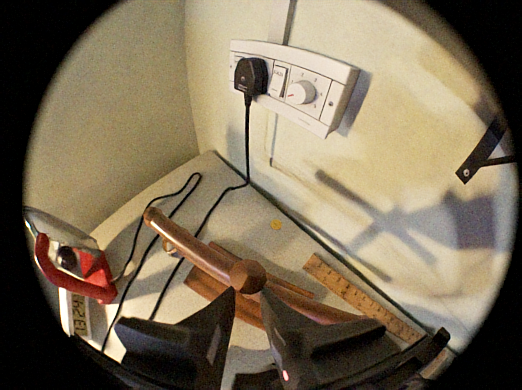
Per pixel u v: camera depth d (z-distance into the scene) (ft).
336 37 0.399
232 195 1.291
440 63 0.211
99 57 0.453
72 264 0.459
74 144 0.667
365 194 0.727
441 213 0.459
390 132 0.493
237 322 0.790
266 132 0.969
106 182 1.132
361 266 1.022
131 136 1.135
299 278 0.991
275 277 0.934
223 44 0.731
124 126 1.020
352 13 0.292
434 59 0.219
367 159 0.628
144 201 1.147
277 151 1.001
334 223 0.998
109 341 0.458
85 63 0.382
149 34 0.638
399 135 0.472
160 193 1.213
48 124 0.347
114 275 0.767
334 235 1.060
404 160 0.505
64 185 0.702
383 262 0.848
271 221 1.198
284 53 0.455
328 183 0.862
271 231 1.161
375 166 0.617
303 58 0.428
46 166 0.459
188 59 1.029
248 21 0.540
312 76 0.455
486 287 0.255
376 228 0.775
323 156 0.789
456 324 0.449
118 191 1.306
